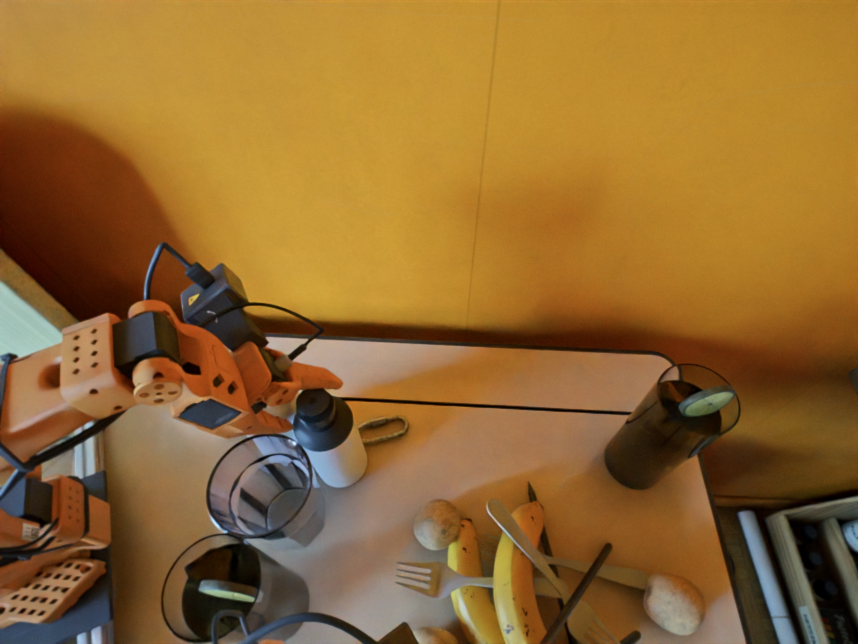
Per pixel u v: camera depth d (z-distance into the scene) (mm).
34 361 280
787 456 955
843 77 352
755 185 434
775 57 344
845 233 474
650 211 466
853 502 1039
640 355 600
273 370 348
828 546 1149
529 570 413
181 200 492
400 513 496
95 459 512
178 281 604
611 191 449
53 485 386
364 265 558
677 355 675
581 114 388
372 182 458
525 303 598
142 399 267
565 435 542
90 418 278
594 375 585
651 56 348
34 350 549
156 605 451
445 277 566
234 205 493
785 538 1133
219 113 407
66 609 424
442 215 487
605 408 560
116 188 484
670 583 423
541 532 448
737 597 451
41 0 342
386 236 516
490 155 425
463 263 544
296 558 473
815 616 1032
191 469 524
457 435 543
